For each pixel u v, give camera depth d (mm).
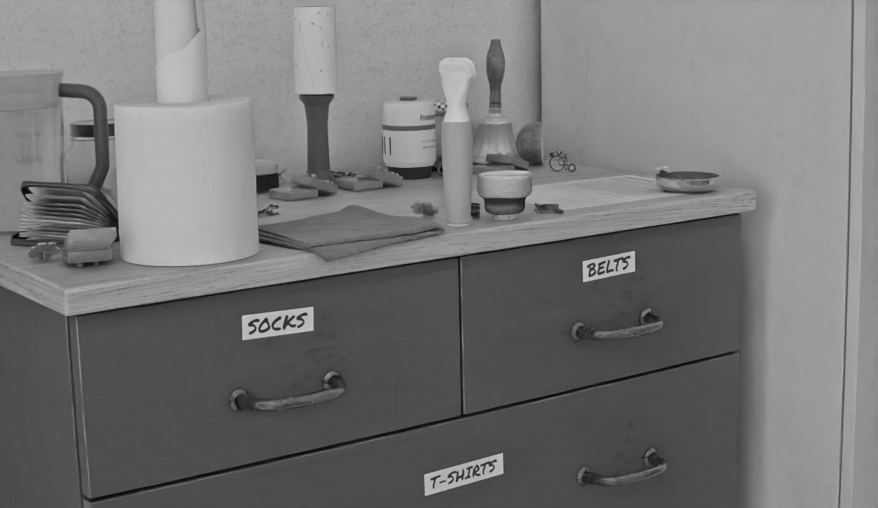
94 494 1300
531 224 1563
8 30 1658
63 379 1306
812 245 1791
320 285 1423
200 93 1365
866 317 1762
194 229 1336
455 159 1519
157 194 1328
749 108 1842
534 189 1787
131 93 1766
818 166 1769
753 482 1913
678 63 1927
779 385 1859
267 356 1396
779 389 1860
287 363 1411
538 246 1588
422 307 1503
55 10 1691
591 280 1641
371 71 1978
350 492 1476
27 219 1451
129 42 1756
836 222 1758
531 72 2149
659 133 1970
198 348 1349
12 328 1397
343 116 1960
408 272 1486
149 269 1328
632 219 1652
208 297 1349
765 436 1888
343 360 1451
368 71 1975
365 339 1464
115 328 1294
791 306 1829
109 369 1295
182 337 1337
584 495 1678
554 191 1770
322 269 1409
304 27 1759
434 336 1517
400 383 1498
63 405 1315
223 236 1350
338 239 1423
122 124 1336
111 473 1309
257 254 1395
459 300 1536
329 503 1462
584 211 1626
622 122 2022
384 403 1489
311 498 1447
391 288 1476
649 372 1726
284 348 1407
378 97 1991
